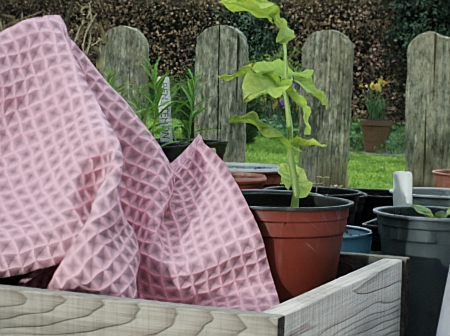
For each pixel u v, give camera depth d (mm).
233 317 589
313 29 18482
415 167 1688
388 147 14779
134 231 743
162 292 723
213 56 1784
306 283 745
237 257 722
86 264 663
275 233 733
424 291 844
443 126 1671
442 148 1673
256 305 719
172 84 19643
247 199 818
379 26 17958
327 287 674
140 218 742
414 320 850
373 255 802
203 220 739
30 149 722
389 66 18271
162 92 1286
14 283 713
